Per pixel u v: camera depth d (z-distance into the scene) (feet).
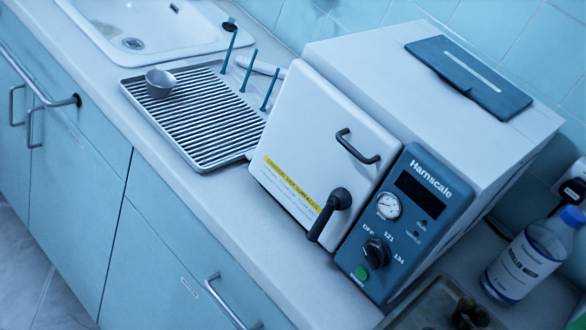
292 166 2.996
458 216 2.499
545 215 3.753
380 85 2.746
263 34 4.882
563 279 3.787
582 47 3.280
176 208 3.430
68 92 3.936
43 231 5.173
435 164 2.418
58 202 4.702
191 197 3.145
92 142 3.925
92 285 4.765
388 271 2.761
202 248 3.370
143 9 5.061
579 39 3.277
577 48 3.300
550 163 3.622
